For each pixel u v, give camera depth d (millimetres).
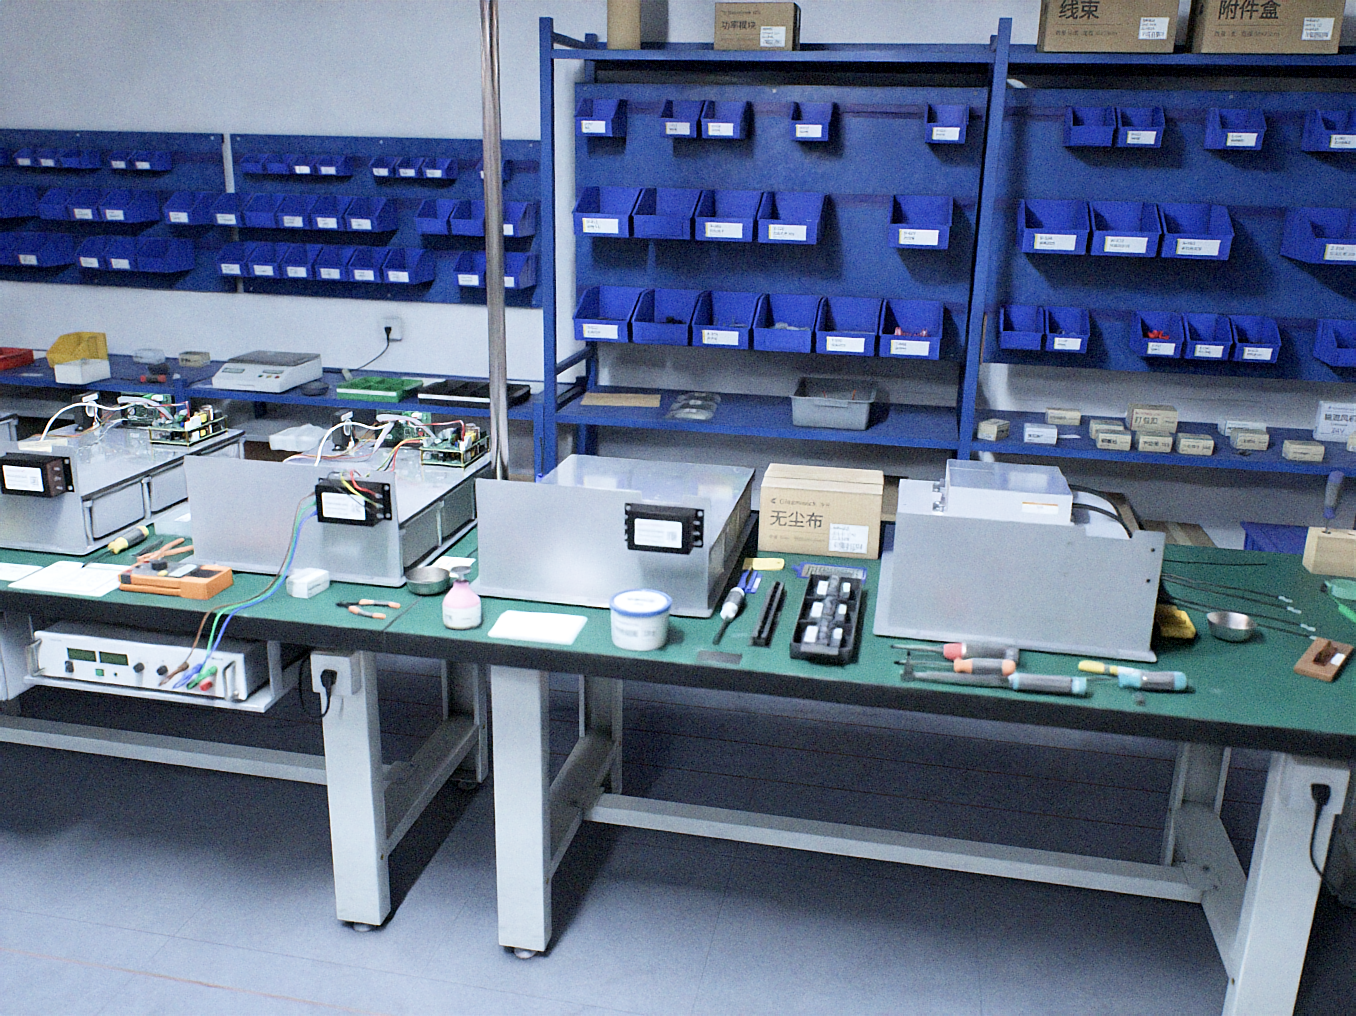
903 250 4068
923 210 4004
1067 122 3772
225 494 2294
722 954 2446
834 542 2477
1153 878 2406
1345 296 3826
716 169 4119
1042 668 1968
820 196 4060
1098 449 3881
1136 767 3239
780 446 4730
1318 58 3419
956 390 4523
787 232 3802
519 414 4246
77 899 2574
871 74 4262
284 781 3068
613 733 2906
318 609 2146
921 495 2512
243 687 2177
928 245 3726
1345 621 2201
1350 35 3924
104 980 2329
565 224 4650
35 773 3079
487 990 2326
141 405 2931
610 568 2171
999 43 3577
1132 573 1979
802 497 2463
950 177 3969
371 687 2337
